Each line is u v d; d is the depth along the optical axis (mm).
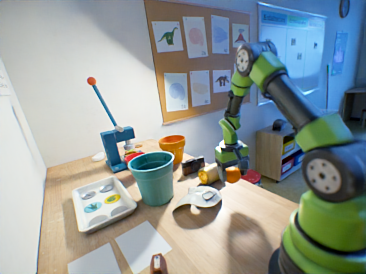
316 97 3076
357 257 242
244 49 361
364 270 243
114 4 1145
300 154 2464
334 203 243
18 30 928
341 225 239
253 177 1669
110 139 959
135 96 1345
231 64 1802
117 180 814
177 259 456
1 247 351
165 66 1416
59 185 890
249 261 431
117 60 1225
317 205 260
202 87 1658
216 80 1734
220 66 1728
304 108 282
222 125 536
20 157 678
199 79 1621
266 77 332
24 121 964
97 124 1239
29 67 983
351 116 4291
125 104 1317
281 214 561
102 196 754
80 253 502
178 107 1560
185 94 1572
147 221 593
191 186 761
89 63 1138
